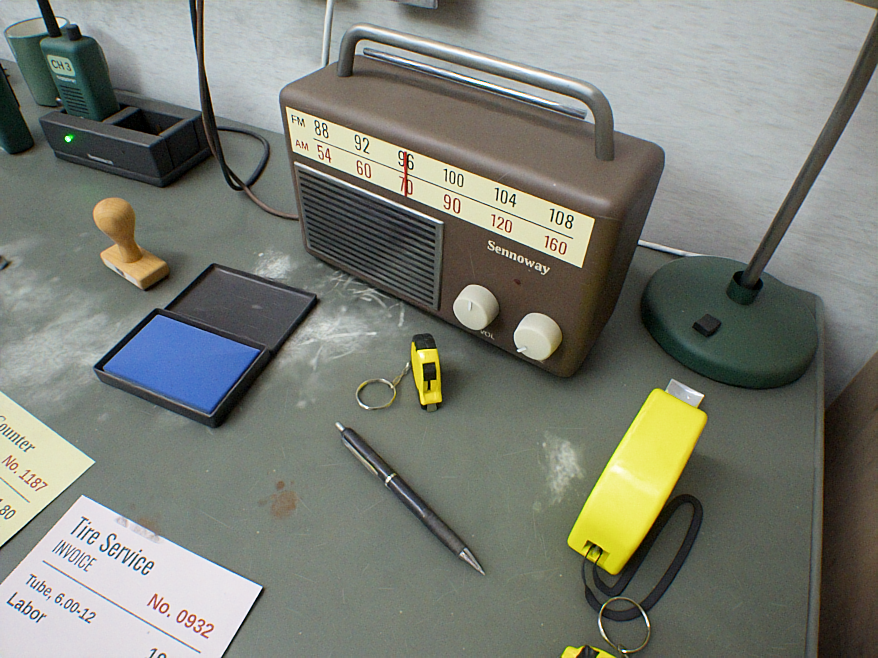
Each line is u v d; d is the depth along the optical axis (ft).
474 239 1.244
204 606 0.999
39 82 2.324
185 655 0.940
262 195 1.948
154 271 1.575
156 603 1.000
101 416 1.285
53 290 1.579
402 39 1.200
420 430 1.292
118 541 1.078
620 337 1.521
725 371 1.386
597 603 1.022
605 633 0.995
